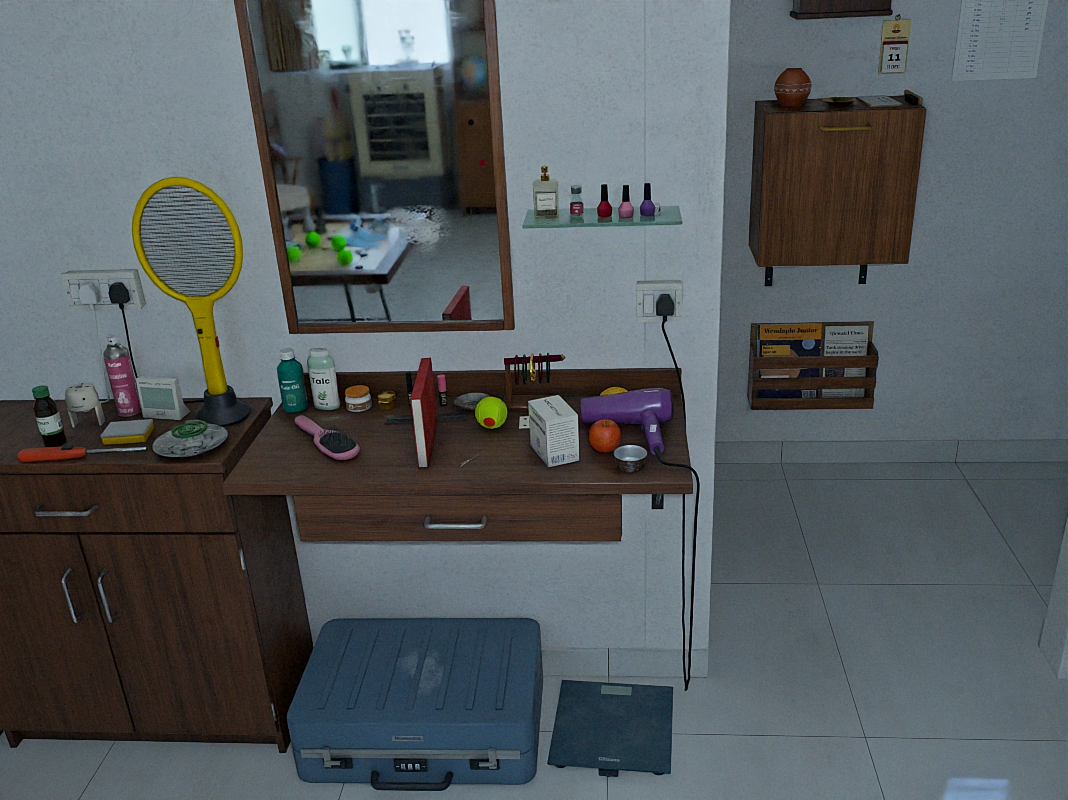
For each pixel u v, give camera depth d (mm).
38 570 2114
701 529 2315
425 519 1878
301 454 1979
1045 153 2965
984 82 2891
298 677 2416
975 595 2743
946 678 2449
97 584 2119
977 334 3225
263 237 2083
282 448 2007
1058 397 3299
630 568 2377
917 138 2742
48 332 2217
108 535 2060
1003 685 2417
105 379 2205
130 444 2056
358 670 2291
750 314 3252
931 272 3147
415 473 1886
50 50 1947
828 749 2256
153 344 2210
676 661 2474
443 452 1959
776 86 2809
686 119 1915
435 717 2140
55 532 2078
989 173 3002
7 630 2193
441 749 2152
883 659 2523
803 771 2200
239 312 2161
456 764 2168
